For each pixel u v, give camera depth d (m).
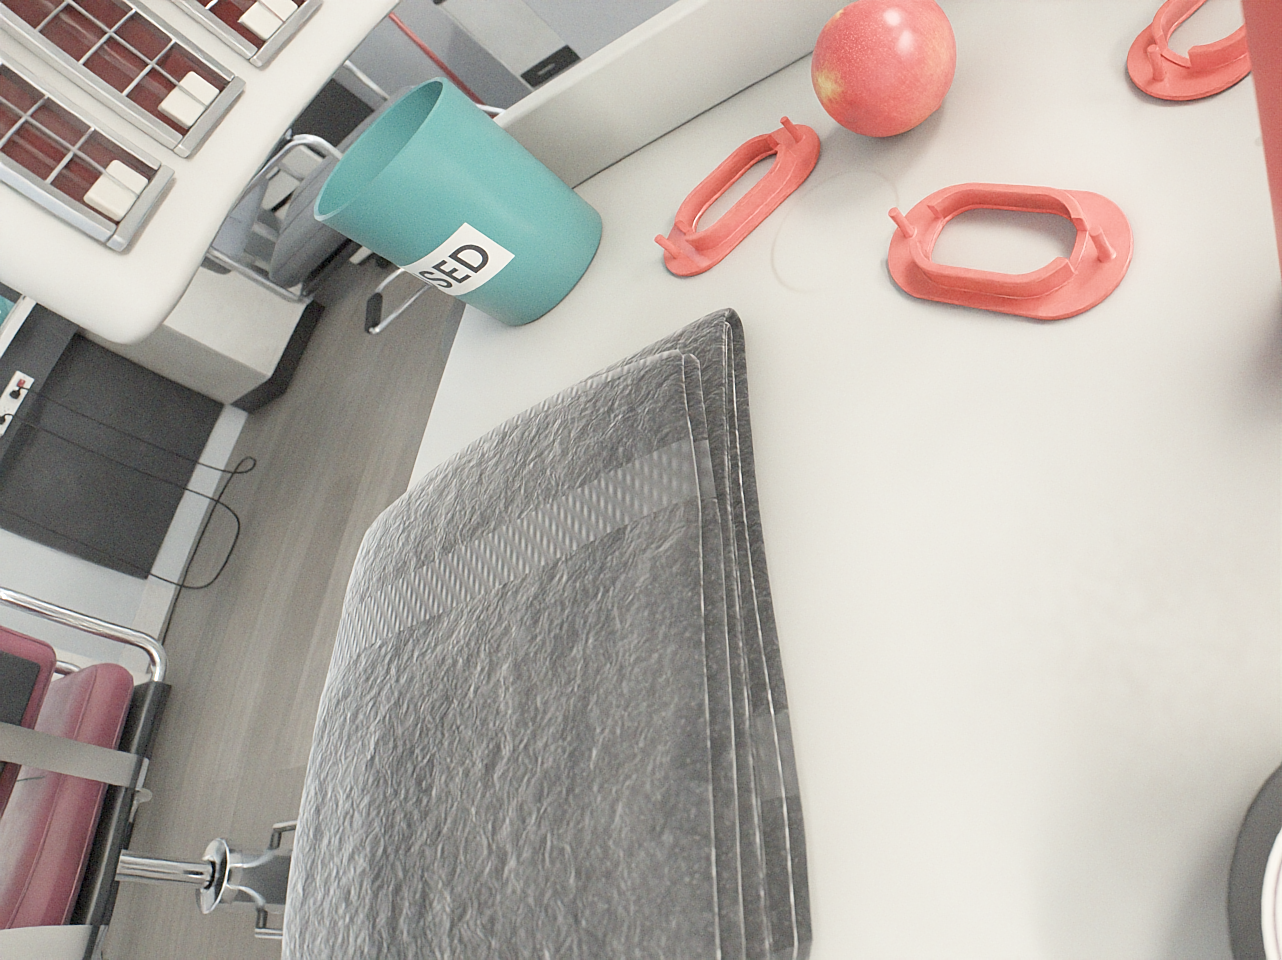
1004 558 0.196
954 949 0.146
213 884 0.839
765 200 0.336
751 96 0.410
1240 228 0.224
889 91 0.283
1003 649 0.181
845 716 0.188
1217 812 0.143
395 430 1.884
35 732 0.603
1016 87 0.312
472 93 2.432
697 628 0.186
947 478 0.217
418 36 2.382
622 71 0.391
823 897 0.162
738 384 0.272
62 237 0.178
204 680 1.630
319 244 1.499
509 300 0.355
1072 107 0.289
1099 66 0.297
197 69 0.243
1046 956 0.139
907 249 0.278
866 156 0.329
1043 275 0.232
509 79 2.579
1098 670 0.169
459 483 0.258
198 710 1.569
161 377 2.188
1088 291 0.231
